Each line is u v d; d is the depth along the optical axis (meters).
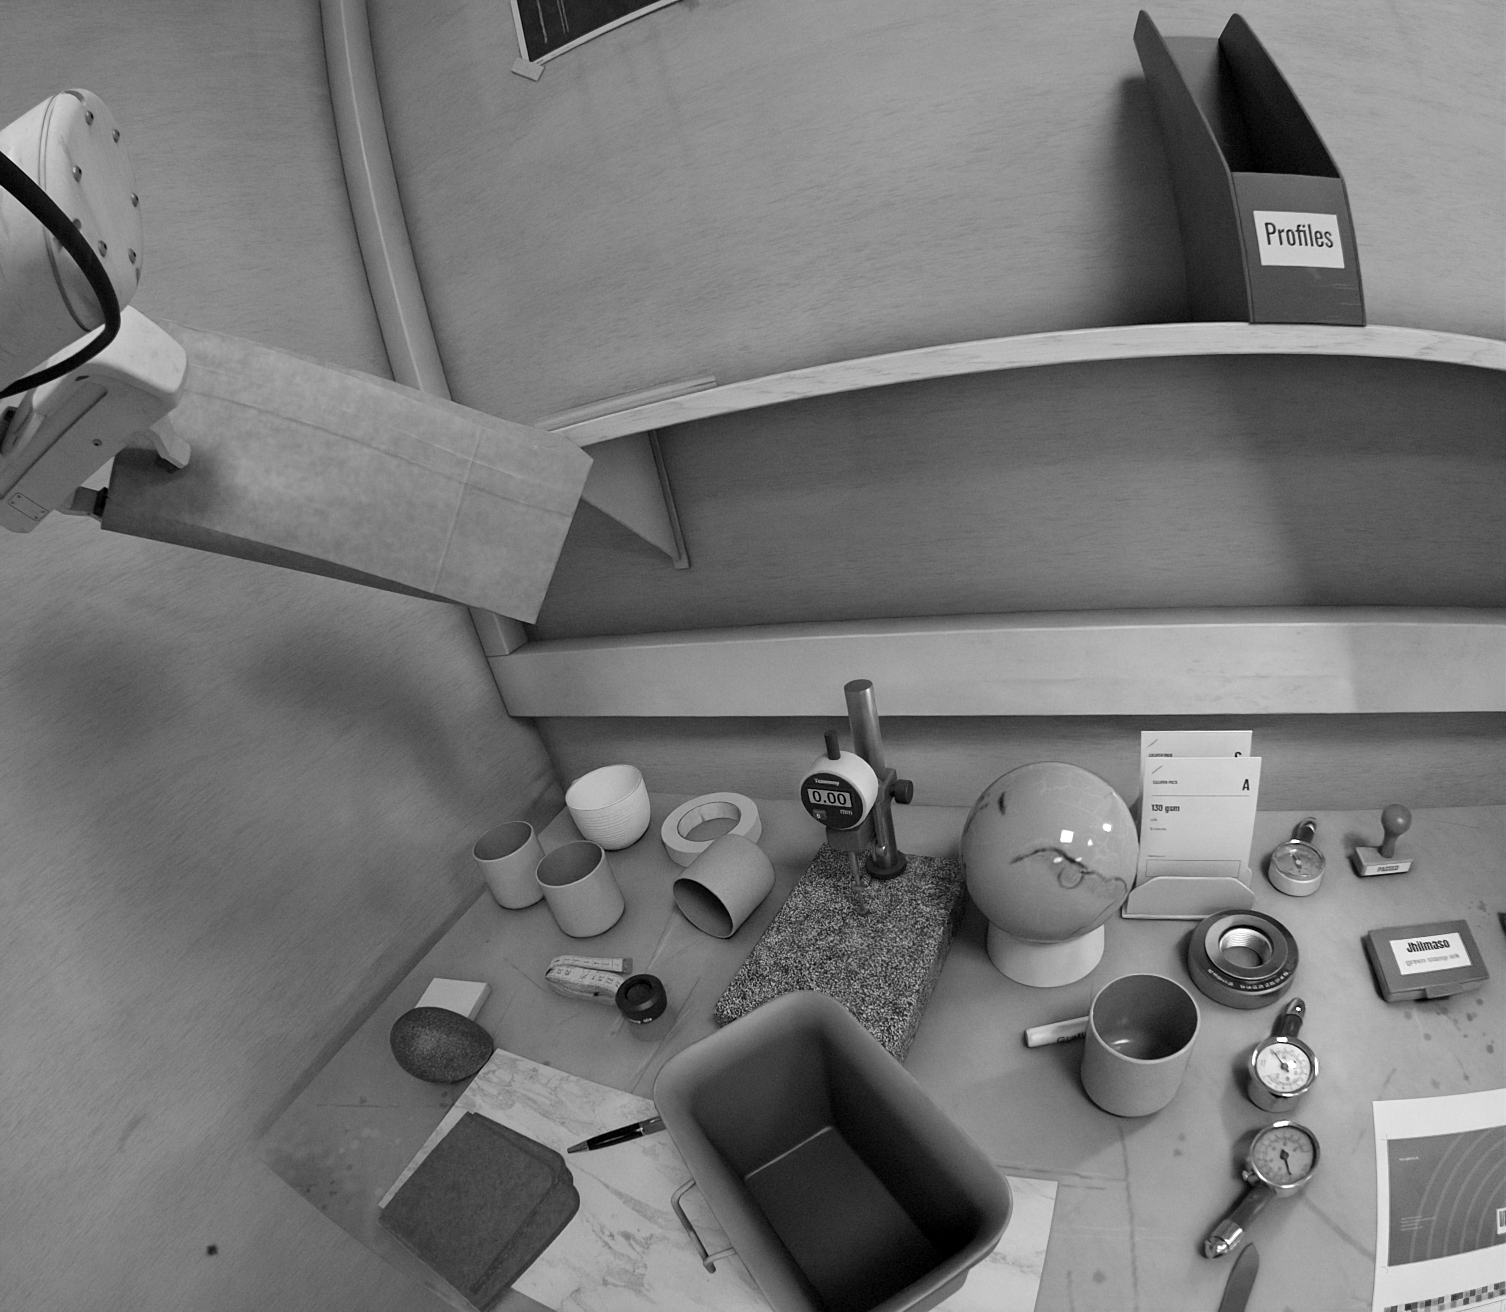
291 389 0.380
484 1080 0.580
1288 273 0.307
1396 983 0.404
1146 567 0.644
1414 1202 0.260
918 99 0.502
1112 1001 0.462
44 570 0.438
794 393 0.476
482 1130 0.519
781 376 0.473
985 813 0.533
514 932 0.771
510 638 0.974
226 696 0.633
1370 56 0.281
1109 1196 0.375
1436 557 0.499
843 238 0.598
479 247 0.730
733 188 0.606
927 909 0.618
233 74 0.480
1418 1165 0.282
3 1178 0.295
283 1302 0.559
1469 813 0.530
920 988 0.541
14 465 0.258
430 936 0.882
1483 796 0.564
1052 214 0.517
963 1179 0.314
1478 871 0.465
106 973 0.479
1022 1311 0.322
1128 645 0.641
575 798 0.887
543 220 0.688
